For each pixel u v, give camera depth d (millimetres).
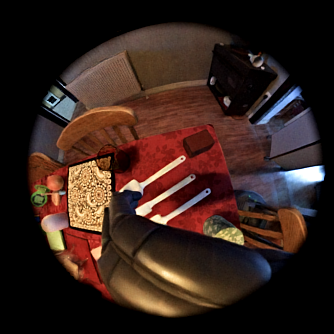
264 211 526
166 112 1200
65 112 1651
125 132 1194
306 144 415
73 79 612
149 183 264
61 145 281
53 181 236
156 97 1287
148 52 691
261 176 915
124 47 562
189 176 251
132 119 272
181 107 1198
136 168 277
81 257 220
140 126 1189
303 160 529
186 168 264
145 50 660
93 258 223
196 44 652
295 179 840
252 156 973
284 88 453
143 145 291
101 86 848
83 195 272
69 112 1598
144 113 1234
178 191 253
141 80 1043
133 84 984
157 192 257
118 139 1182
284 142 677
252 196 663
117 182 274
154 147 286
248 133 1037
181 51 734
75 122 241
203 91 1242
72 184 287
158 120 1181
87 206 262
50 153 1004
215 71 879
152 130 1156
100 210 256
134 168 278
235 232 147
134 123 290
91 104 1030
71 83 610
